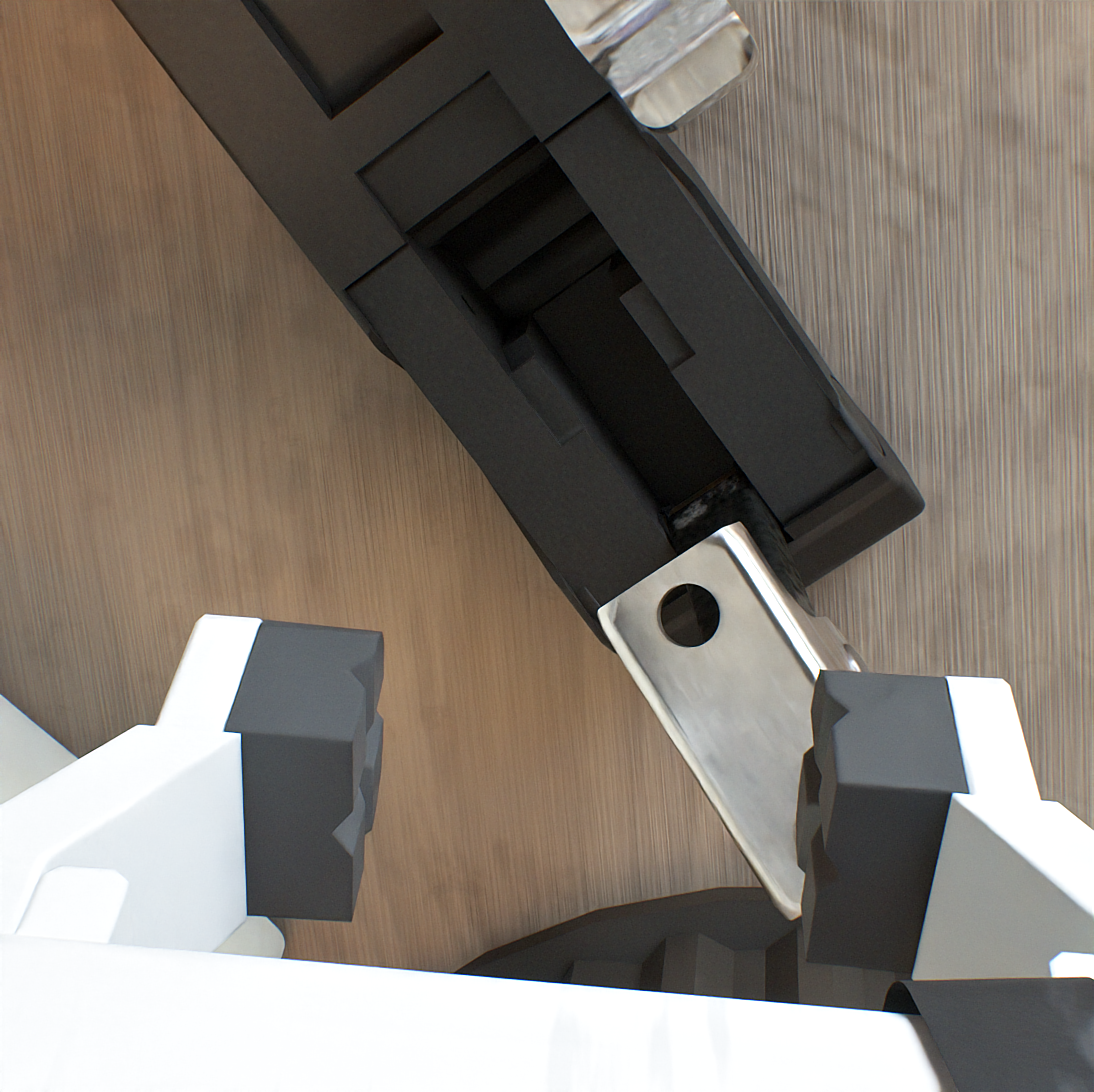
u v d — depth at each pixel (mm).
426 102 206
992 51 221
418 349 216
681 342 213
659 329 213
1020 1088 96
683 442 227
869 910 140
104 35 233
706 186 224
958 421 234
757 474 216
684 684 178
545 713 251
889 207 227
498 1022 100
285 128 208
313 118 208
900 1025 102
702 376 213
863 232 229
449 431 242
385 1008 101
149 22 206
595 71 203
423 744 255
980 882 132
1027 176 224
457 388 217
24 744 253
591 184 208
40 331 245
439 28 207
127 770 130
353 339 240
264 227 238
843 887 139
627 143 206
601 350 228
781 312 213
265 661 143
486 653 250
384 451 244
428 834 259
